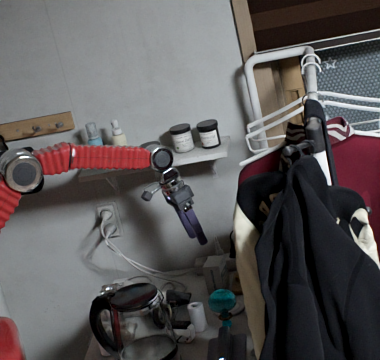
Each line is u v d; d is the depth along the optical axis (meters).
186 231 2.995
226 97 3.019
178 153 3.002
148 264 3.252
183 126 2.993
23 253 3.282
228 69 2.986
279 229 2.095
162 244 3.221
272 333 2.107
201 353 2.685
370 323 2.121
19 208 3.224
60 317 3.358
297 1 2.832
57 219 3.225
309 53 2.755
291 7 2.864
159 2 2.932
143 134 3.089
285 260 2.090
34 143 3.135
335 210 2.140
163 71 3.008
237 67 2.981
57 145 2.759
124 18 2.960
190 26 2.950
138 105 3.056
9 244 3.275
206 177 3.121
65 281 3.306
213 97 3.023
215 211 3.160
